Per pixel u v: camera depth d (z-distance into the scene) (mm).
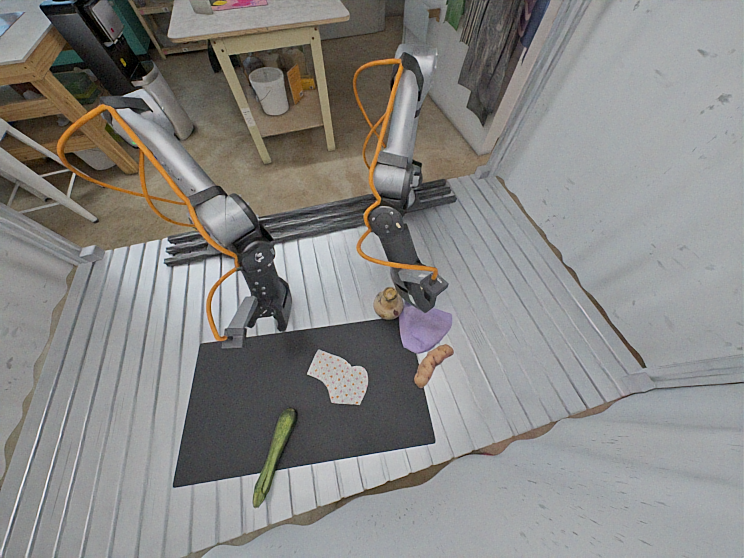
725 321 495
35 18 1692
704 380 508
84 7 1549
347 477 542
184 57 3161
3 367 601
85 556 486
